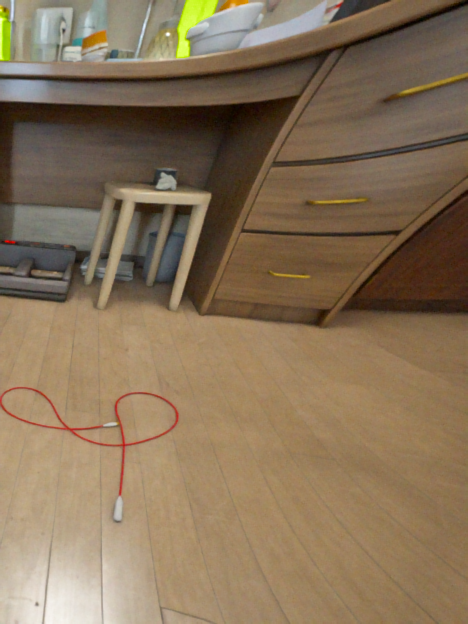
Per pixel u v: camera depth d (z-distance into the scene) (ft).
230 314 4.381
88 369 3.265
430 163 3.339
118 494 2.152
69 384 3.057
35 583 1.713
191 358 3.503
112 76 3.140
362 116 3.201
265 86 3.166
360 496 2.251
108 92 3.305
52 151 4.974
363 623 1.742
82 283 5.124
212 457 2.432
